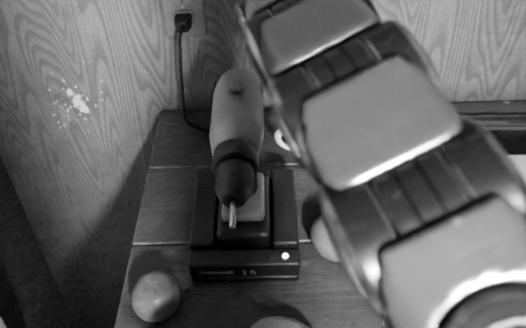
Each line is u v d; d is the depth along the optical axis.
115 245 1.362
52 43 1.013
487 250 0.180
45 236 1.348
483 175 0.188
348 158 0.205
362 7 0.250
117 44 1.011
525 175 0.823
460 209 0.187
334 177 0.204
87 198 1.262
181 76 0.931
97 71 1.048
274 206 0.822
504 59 1.009
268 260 0.761
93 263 1.408
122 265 1.410
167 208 0.897
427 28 0.975
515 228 0.180
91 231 1.332
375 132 0.206
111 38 1.003
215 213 0.819
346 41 0.241
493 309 0.172
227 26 0.982
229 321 0.739
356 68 0.225
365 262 0.189
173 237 0.851
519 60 1.010
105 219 1.304
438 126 0.200
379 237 0.189
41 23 0.988
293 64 0.244
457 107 1.051
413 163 0.199
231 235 0.772
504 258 0.178
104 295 1.492
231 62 1.028
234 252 0.774
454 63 1.017
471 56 1.007
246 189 0.612
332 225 0.197
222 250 0.778
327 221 0.207
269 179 0.873
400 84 0.212
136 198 1.258
